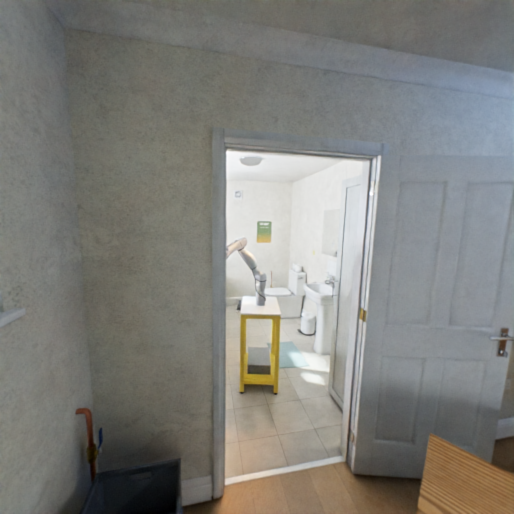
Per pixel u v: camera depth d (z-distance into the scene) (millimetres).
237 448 1654
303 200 3920
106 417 1182
